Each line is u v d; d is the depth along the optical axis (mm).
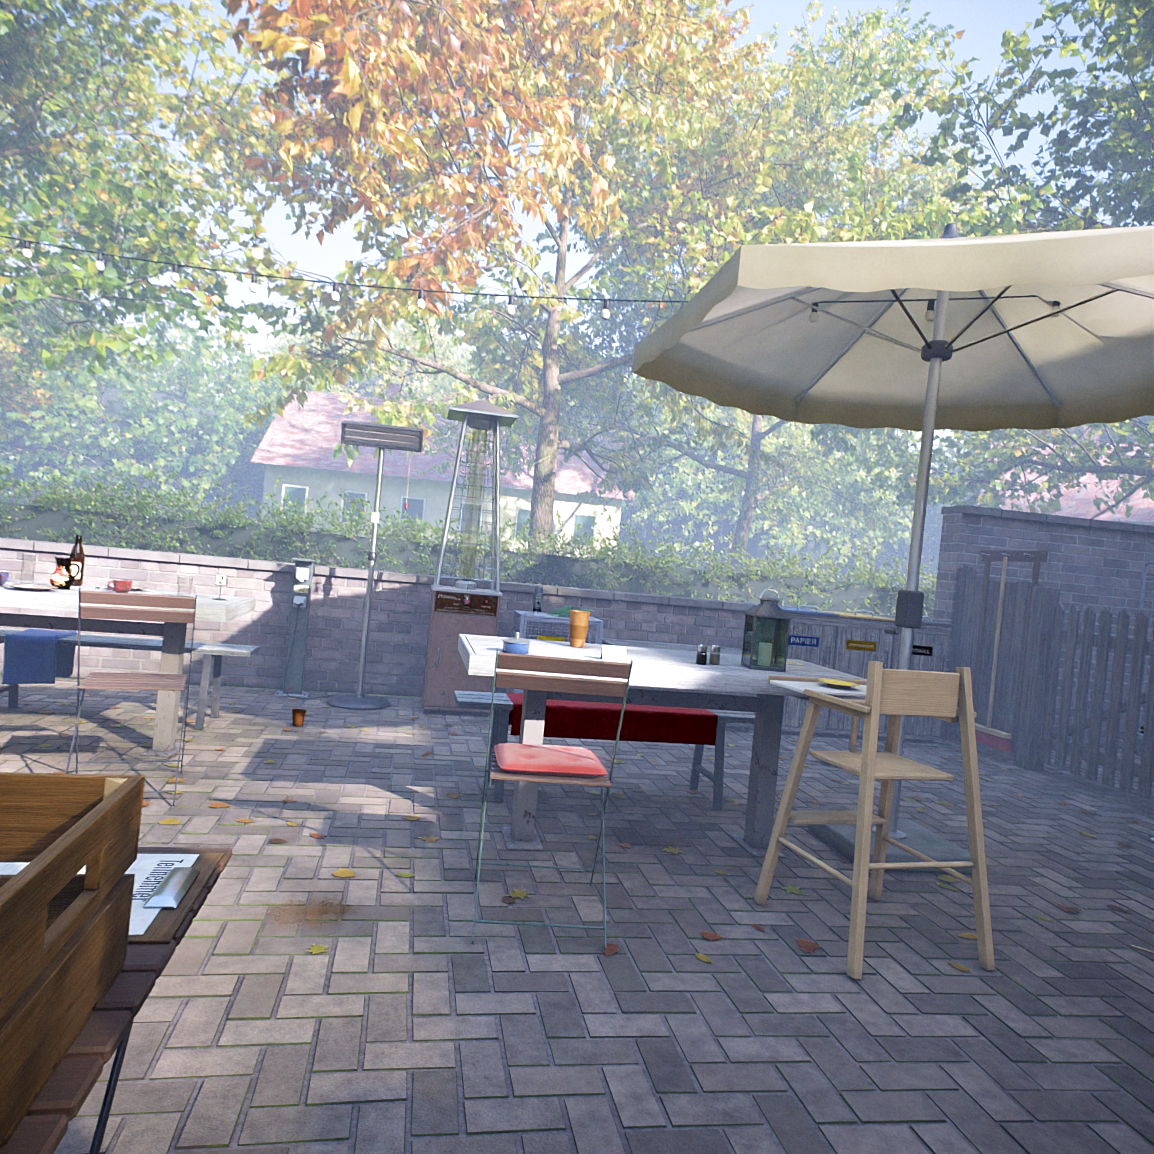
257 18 10716
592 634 6574
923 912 3018
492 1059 1897
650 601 6621
